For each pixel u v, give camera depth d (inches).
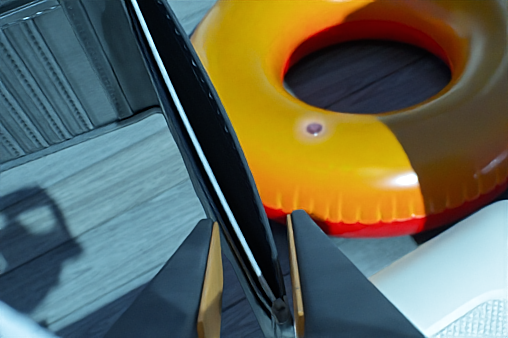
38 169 75.34
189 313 7.12
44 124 13.30
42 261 68.39
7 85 12.03
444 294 30.04
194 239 8.96
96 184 73.44
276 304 8.67
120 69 12.89
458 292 29.99
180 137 9.78
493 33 69.84
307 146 63.63
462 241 32.20
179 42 9.62
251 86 68.22
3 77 11.82
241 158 9.04
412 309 29.81
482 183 63.24
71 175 74.54
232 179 10.04
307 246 8.39
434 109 64.51
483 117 63.87
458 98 65.03
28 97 12.44
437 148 62.56
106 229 69.98
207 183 9.83
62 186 73.68
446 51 74.38
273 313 8.68
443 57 75.64
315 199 63.07
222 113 9.16
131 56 12.68
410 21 77.16
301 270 7.89
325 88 78.64
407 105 76.12
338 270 7.66
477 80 66.19
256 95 67.40
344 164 62.62
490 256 31.01
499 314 29.06
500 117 64.12
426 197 62.31
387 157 62.40
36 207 72.35
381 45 81.90
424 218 63.03
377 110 76.07
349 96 77.62
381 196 62.18
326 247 8.30
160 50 11.04
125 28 11.96
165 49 10.63
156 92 12.13
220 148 10.00
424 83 77.80
